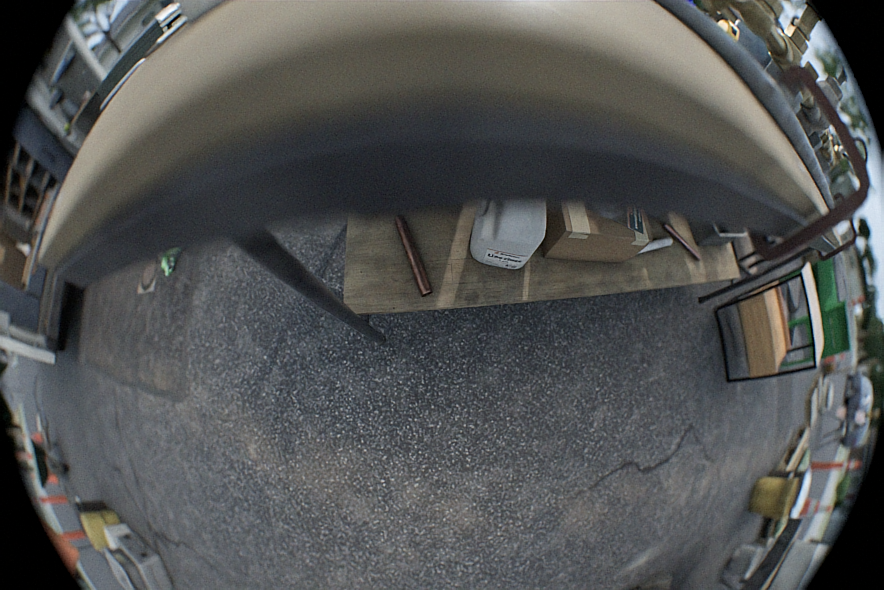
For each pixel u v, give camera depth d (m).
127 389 0.699
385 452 0.758
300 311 0.877
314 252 0.941
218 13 0.052
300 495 0.691
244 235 0.073
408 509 0.703
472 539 0.672
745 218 0.074
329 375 0.821
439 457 0.759
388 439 0.771
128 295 0.853
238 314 0.864
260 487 0.682
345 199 0.067
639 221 0.534
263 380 0.801
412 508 0.705
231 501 0.642
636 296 0.924
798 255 0.316
